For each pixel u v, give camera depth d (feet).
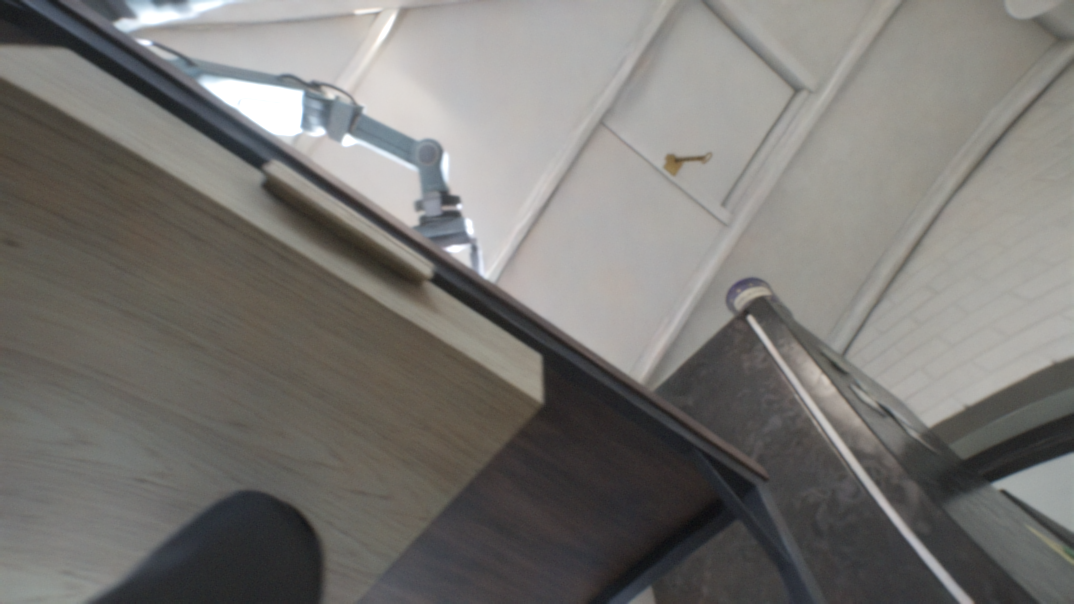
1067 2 7.881
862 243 7.984
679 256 7.299
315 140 5.990
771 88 7.528
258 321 1.397
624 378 1.877
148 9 1.819
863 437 3.450
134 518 1.696
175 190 1.249
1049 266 6.681
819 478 3.530
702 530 2.081
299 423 1.543
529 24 6.485
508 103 6.519
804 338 4.543
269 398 1.504
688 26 7.137
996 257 7.119
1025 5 5.777
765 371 4.390
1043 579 3.022
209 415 1.530
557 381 1.868
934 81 7.941
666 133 7.222
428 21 6.205
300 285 1.351
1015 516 4.043
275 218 1.348
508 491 2.097
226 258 1.320
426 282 1.583
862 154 7.817
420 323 1.410
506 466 2.041
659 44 7.066
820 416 3.807
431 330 1.418
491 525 2.177
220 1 1.924
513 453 2.013
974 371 6.528
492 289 1.724
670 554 2.142
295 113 2.654
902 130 7.923
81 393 1.495
